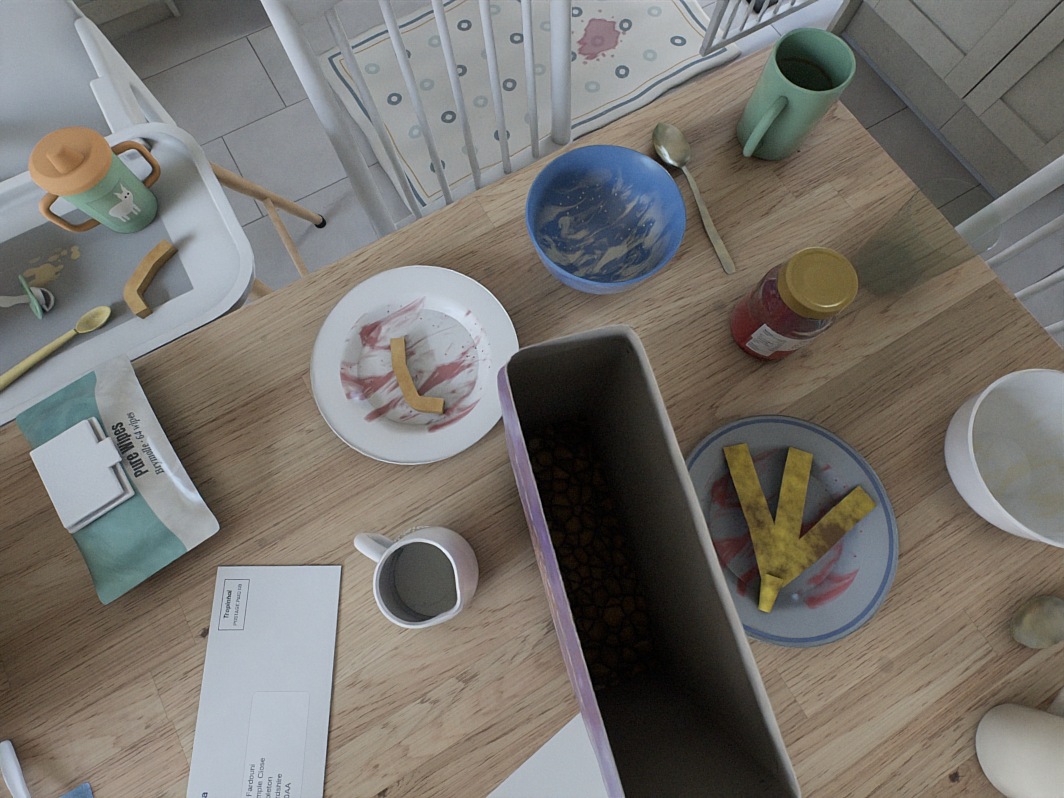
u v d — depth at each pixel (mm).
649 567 327
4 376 522
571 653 205
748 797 193
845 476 469
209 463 488
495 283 536
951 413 502
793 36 504
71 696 438
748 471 465
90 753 427
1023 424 482
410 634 451
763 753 209
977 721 434
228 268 565
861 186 567
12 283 559
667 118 589
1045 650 449
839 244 549
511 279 537
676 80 1515
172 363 513
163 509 439
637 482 301
